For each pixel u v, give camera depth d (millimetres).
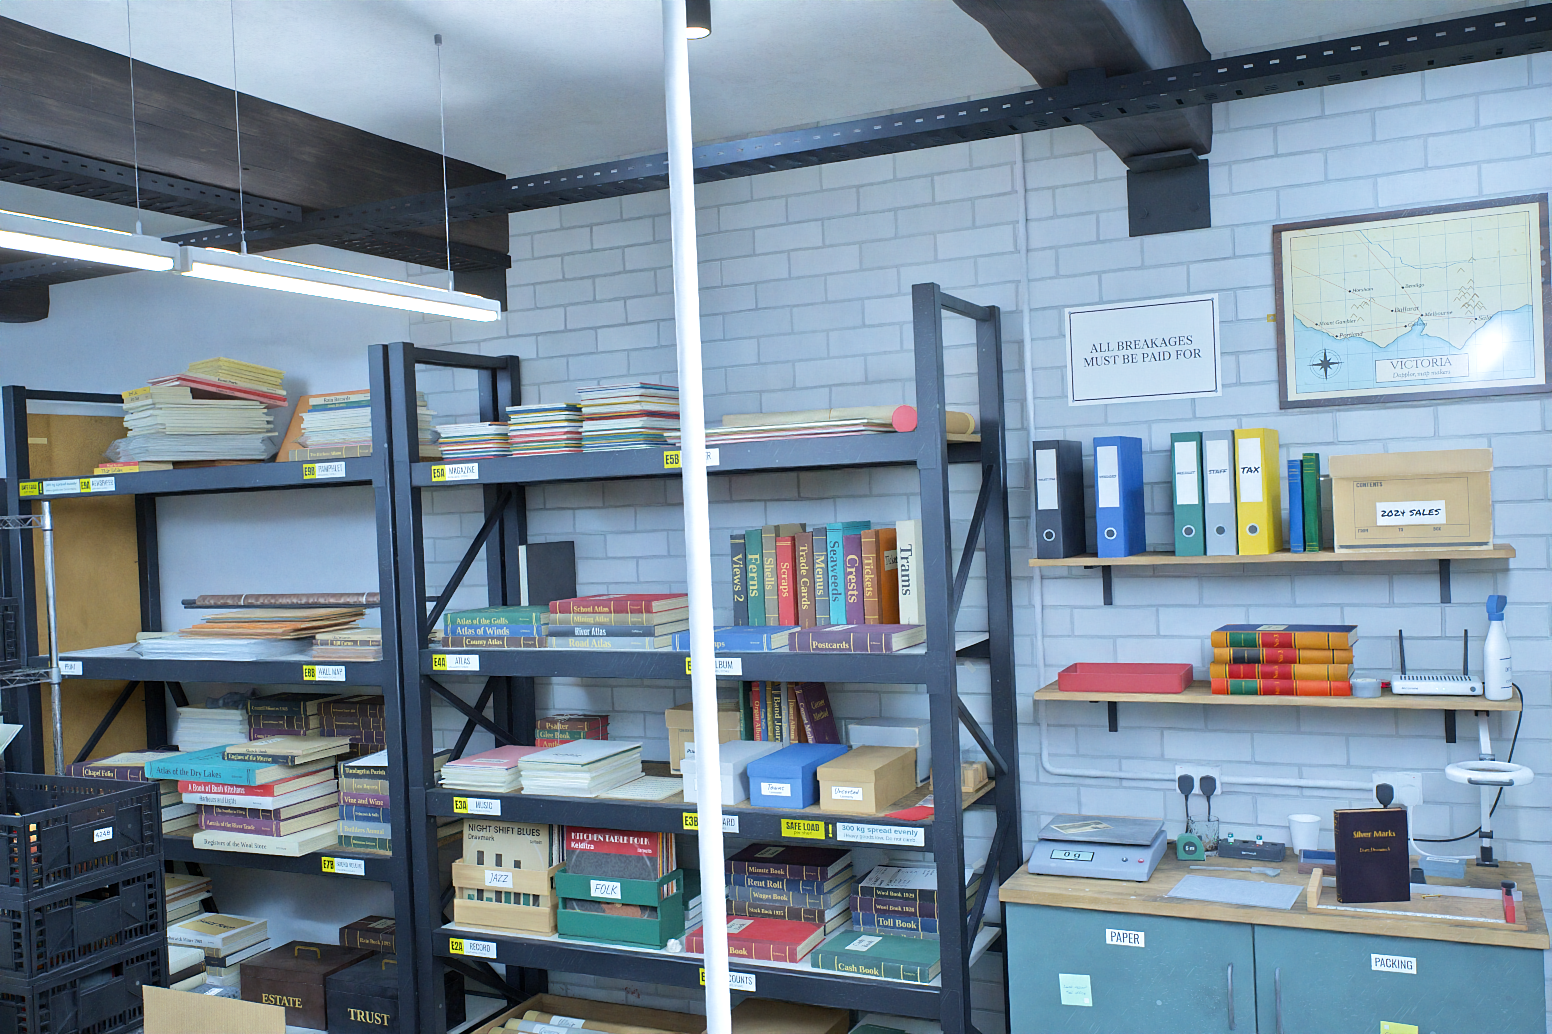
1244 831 3811
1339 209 3659
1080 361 3962
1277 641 3514
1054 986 3432
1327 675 3460
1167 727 3891
